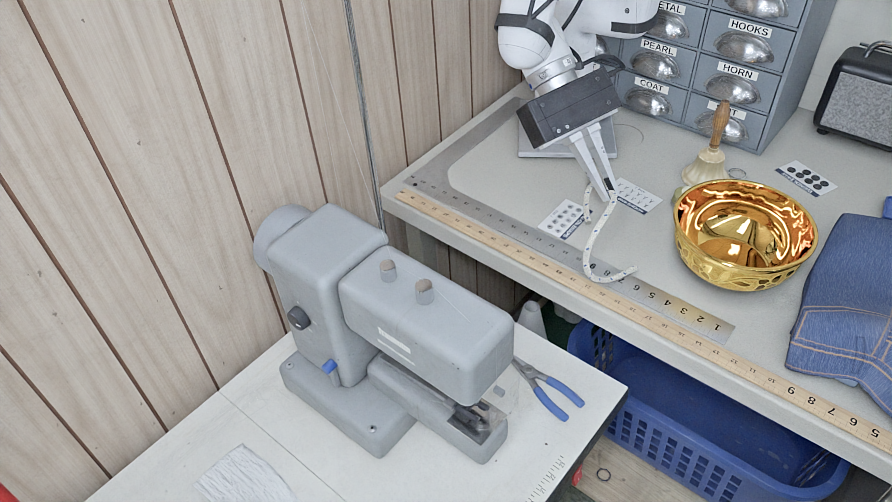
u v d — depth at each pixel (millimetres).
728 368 902
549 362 1098
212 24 842
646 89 1306
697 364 923
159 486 976
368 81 1110
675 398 1672
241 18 871
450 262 1603
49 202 776
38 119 727
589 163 1006
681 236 965
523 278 1073
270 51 929
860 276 971
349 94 1088
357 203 1226
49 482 948
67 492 981
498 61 1392
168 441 1028
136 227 883
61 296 839
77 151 776
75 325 872
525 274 1064
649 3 1047
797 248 998
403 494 949
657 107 1293
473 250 1120
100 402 958
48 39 701
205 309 1041
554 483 950
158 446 1023
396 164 1268
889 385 827
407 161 1293
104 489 977
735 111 1213
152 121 834
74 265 835
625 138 1292
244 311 1112
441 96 1288
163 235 920
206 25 836
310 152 1075
